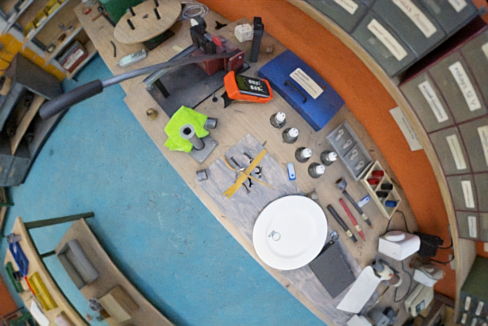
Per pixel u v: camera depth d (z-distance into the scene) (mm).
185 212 1380
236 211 514
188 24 667
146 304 1121
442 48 107
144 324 1098
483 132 82
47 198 1381
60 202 1380
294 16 430
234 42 567
